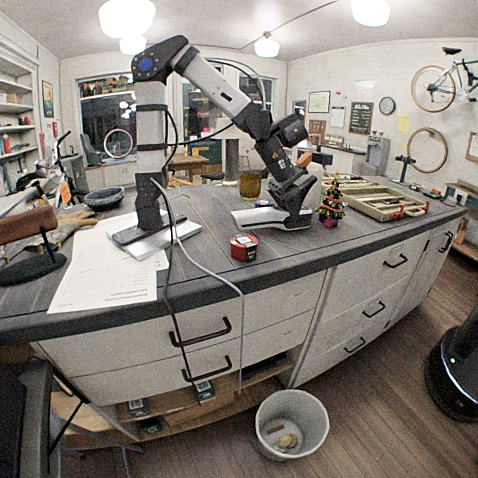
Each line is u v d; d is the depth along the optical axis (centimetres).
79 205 76.6
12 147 149.8
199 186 95.5
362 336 97.5
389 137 293.9
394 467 56.0
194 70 36.3
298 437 77.5
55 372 34.5
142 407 57.5
